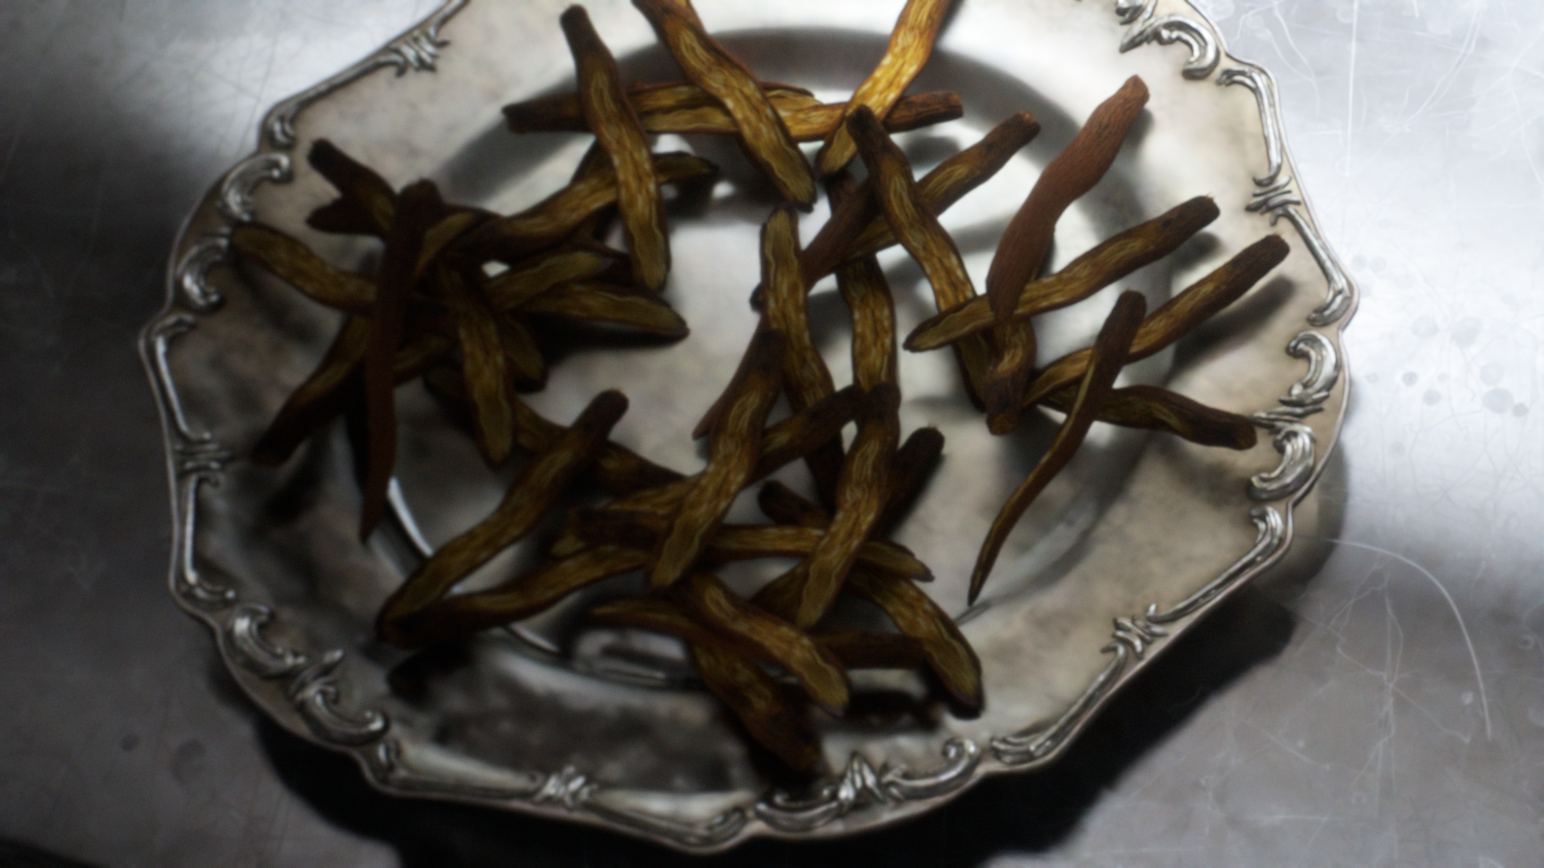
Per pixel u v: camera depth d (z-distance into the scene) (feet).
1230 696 2.393
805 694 2.357
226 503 2.460
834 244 2.589
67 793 2.368
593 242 2.615
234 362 2.544
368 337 2.469
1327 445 2.456
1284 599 2.443
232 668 2.357
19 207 2.707
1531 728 2.370
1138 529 2.436
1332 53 2.775
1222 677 2.403
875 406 2.501
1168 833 2.325
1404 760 2.357
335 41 2.812
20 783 2.374
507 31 2.752
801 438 2.475
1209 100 2.678
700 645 2.377
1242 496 2.439
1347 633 2.423
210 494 2.461
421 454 2.539
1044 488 2.443
